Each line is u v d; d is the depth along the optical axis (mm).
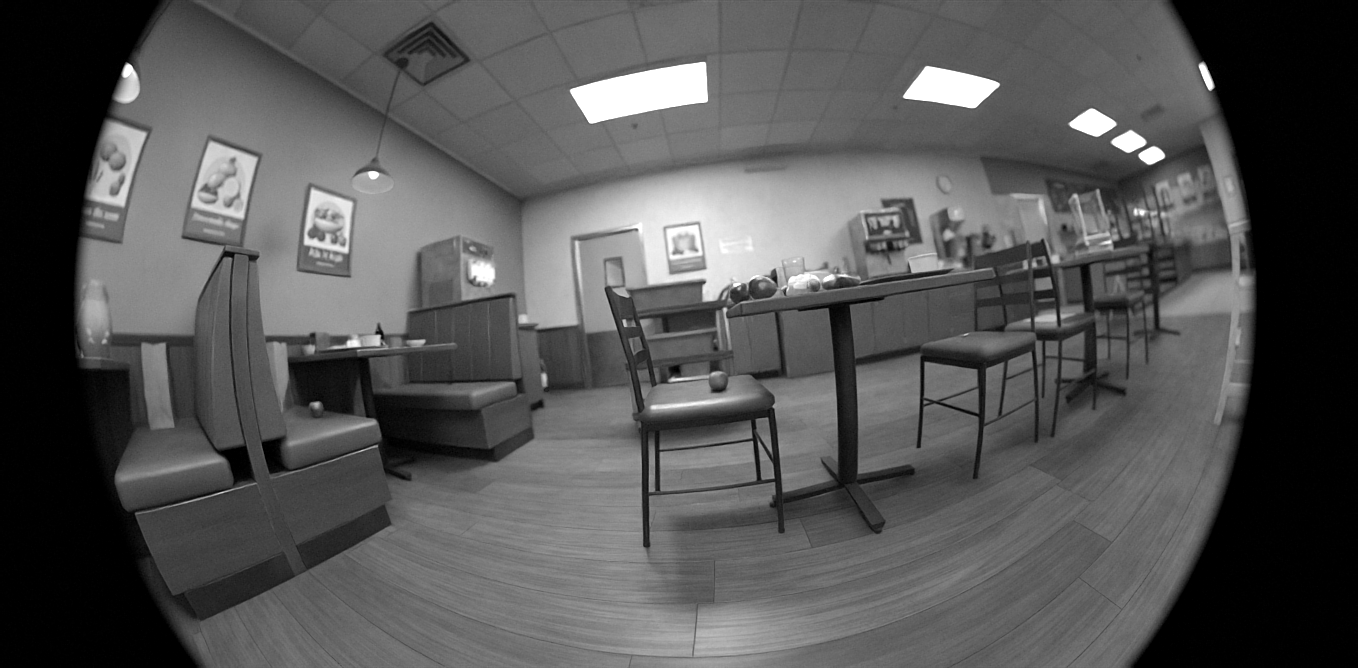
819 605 525
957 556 482
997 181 3610
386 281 2156
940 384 1917
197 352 424
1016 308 2903
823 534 809
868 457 1236
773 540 844
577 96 2575
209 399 306
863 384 2495
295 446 586
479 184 3573
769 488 1193
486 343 2192
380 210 2086
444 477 1450
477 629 481
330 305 1583
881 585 516
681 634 518
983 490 678
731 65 2416
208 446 275
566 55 2082
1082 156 2612
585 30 1857
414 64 1650
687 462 1606
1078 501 336
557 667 407
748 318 3521
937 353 1052
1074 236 3217
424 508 1079
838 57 2213
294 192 1232
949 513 663
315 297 1454
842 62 2274
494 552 845
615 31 1917
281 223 1153
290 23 641
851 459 991
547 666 406
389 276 2192
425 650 356
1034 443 739
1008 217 3564
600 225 4442
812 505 993
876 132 3503
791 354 3345
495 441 1771
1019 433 868
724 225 4220
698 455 1682
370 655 261
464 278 2493
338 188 1628
